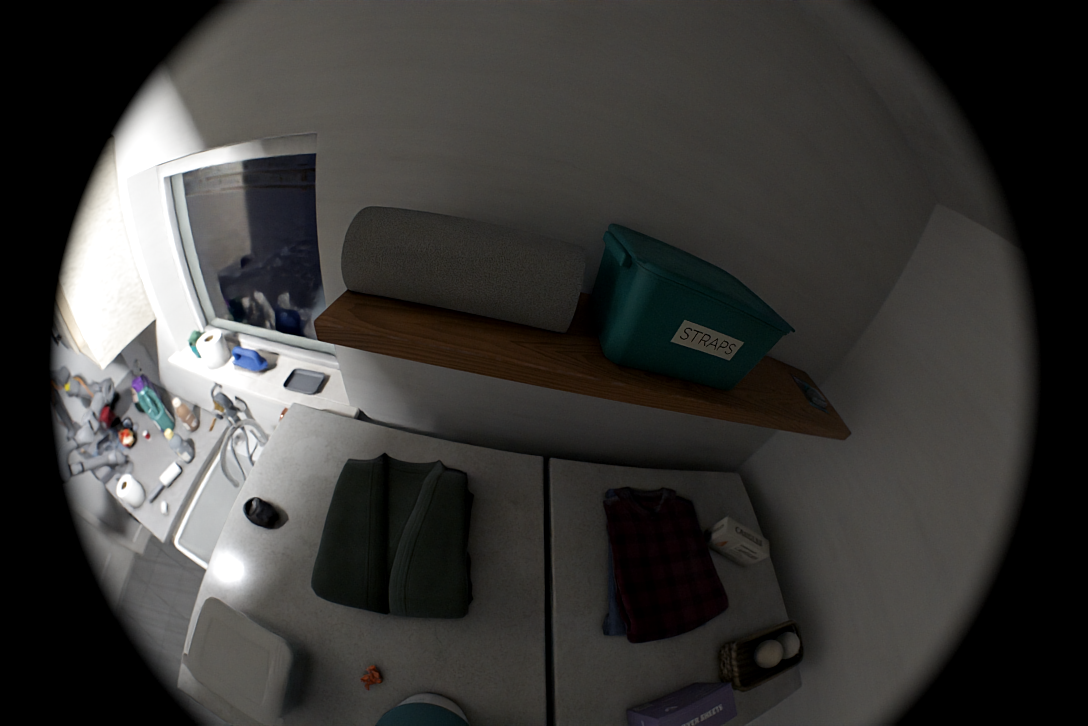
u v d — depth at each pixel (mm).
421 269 298
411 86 268
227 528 304
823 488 604
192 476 558
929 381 327
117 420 349
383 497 466
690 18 188
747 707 271
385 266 291
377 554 374
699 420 771
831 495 569
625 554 504
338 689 211
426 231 292
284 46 154
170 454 540
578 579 490
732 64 228
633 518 578
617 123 322
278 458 460
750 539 538
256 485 396
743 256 451
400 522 441
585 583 486
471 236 303
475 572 454
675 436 817
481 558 477
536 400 699
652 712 256
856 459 519
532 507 589
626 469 734
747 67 225
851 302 490
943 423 272
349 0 136
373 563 360
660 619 402
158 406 532
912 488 322
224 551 272
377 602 321
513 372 322
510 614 410
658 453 876
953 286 243
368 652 282
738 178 357
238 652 136
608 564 506
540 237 333
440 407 715
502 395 687
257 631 176
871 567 356
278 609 262
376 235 279
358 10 155
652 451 866
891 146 216
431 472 562
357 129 297
